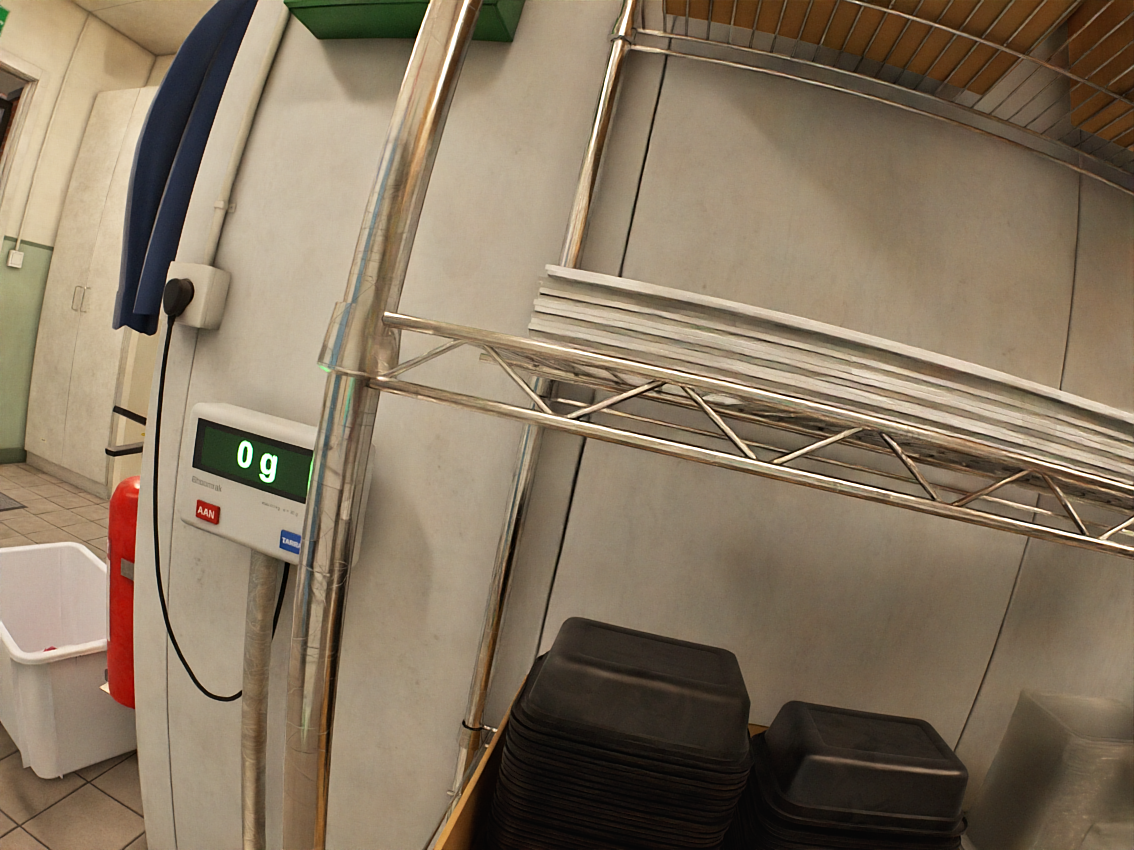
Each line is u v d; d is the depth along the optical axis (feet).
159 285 2.621
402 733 2.447
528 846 1.325
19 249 7.921
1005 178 2.014
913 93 1.999
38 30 6.721
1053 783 1.562
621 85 2.141
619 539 2.286
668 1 1.908
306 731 0.843
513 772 1.331
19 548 4.039
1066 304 2.000
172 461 2.561
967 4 1.418
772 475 0.743
